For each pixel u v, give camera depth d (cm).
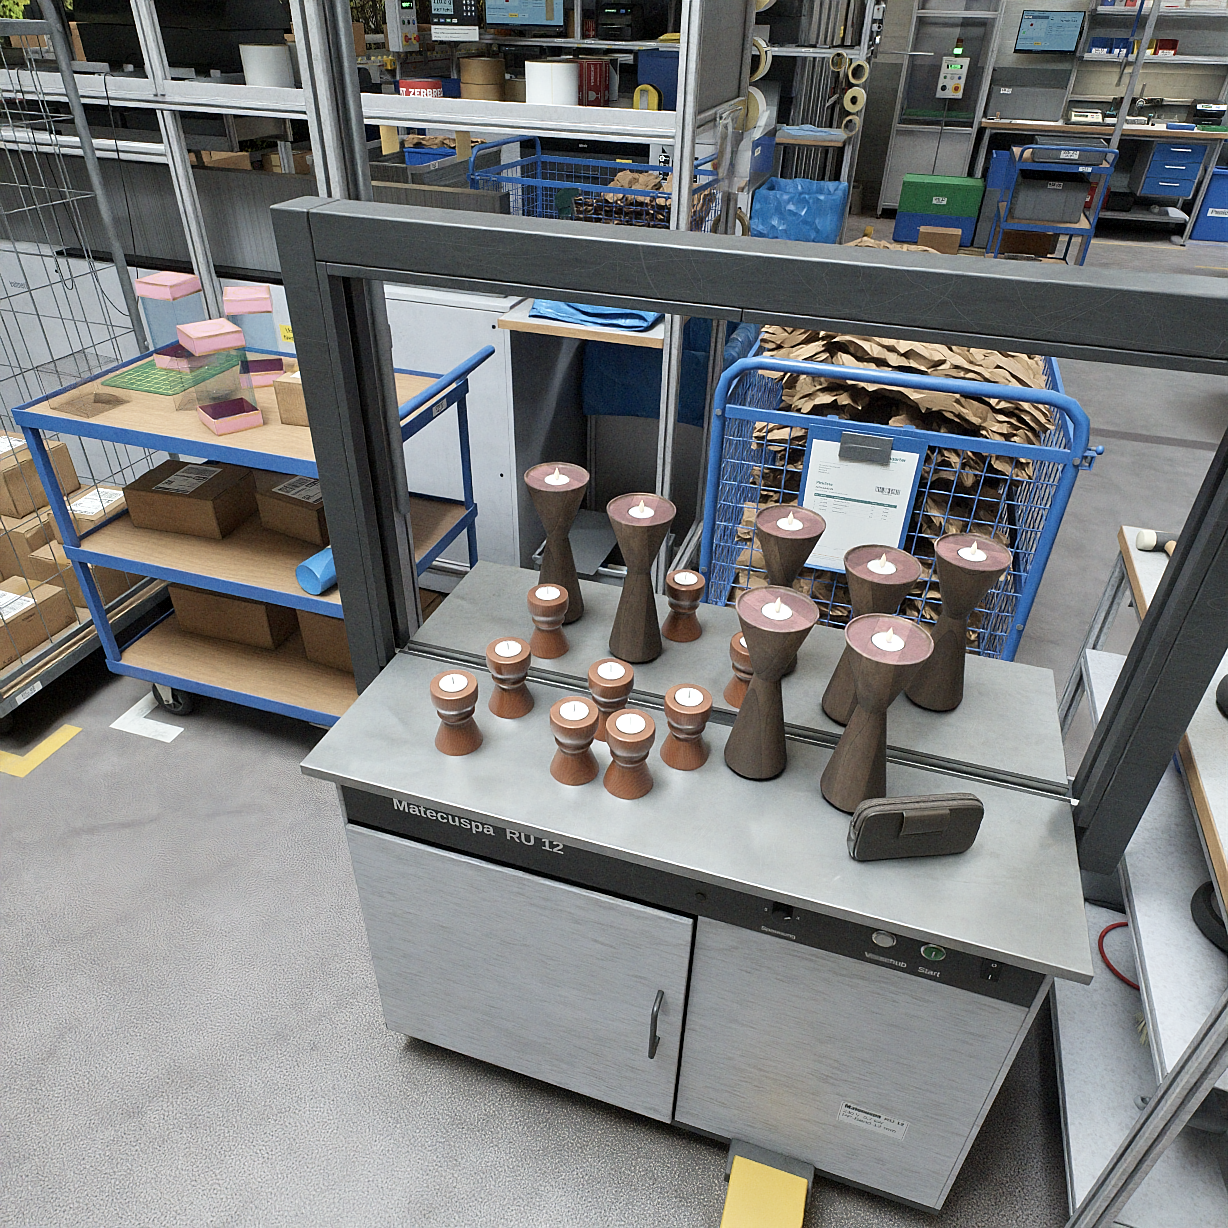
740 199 554.2
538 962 140.4
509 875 130.7
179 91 227.2
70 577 256.8
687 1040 141.4
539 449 287.1
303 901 204.1
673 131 197.3
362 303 122.2
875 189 907.8
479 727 134.4
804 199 541.7
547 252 103.5
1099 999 157.1
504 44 606.6
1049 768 130.0
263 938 195.9
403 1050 175.9
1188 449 427.3
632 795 122.8
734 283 99.0
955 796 112.5
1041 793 125.8
